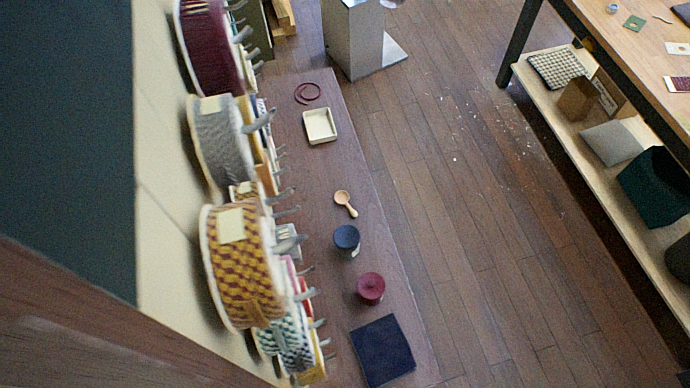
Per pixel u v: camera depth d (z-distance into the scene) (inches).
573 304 84.69
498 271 88.33
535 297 85.48
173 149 16.26
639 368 78.63
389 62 118.01
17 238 6.24
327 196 58.57
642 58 69.33
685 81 66.04
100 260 8.42
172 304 12.13
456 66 118.55
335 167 60.97
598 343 80.89
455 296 85.78
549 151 103.60
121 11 13.59
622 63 69.63
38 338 6.38
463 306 84.74
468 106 111.09
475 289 86.46
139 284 10.29
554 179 99.53
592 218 94.29
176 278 13.01
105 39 11.65
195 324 13.71
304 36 125.47
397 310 50.60
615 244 91.10
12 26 7.50
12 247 5.87
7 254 5.75
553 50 108.92
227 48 20.55
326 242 55.12
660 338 81.28
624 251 90.27
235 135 17.85
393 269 53.18
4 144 6.48
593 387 77.06
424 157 103.02
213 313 16.13
